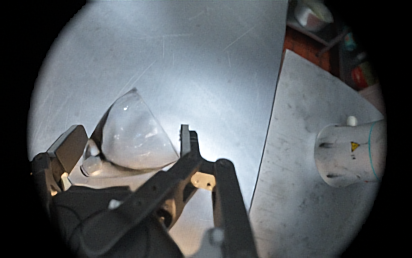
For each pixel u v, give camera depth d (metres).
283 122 0.350
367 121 0.399
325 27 1.235
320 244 0.316
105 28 0.180
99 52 0.174
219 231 0.058
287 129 0.348
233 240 0.056
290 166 0.334
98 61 0.172
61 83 0.161
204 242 0.061
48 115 0.153
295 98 0.366
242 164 0.178
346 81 1.100
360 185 0.359
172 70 0.184
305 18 1.106
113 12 0.186
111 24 0.182
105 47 0.176
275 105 0.354
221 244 0.061
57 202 0.060
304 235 0.314
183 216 0.159
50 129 0.151
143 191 0.065
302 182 0.333
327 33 1.222
